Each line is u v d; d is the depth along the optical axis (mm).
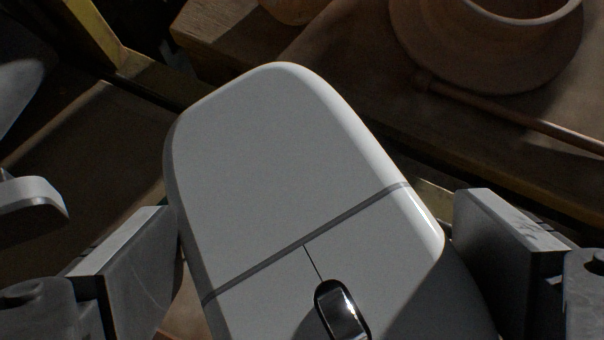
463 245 100
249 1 538
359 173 100
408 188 97
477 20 450
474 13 445
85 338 65
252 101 119
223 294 96
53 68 419
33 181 87
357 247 92
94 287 69
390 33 528
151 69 476
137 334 80
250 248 99
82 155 433
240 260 98
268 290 93
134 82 467
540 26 442
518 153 485
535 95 507
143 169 430
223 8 534
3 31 355
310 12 465
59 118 444
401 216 93
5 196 83
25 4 374
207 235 103
